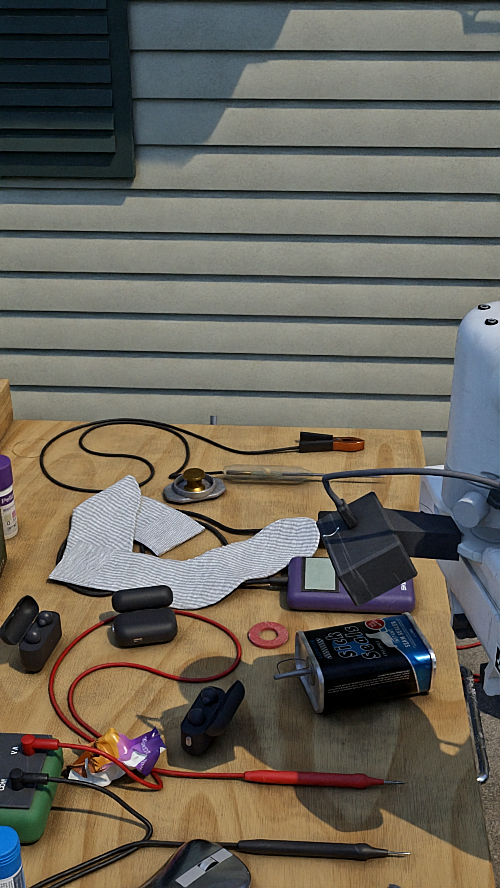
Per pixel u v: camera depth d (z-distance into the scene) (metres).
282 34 2.275
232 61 2.312
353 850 0.794
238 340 2.618
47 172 2.428
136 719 0.931
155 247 2.520
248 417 2.717
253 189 2.437
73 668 0.991
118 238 2.522
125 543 1.162
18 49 2.298
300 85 2.322
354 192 2.436
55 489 1.275
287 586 1.078
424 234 2.460
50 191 2.481
